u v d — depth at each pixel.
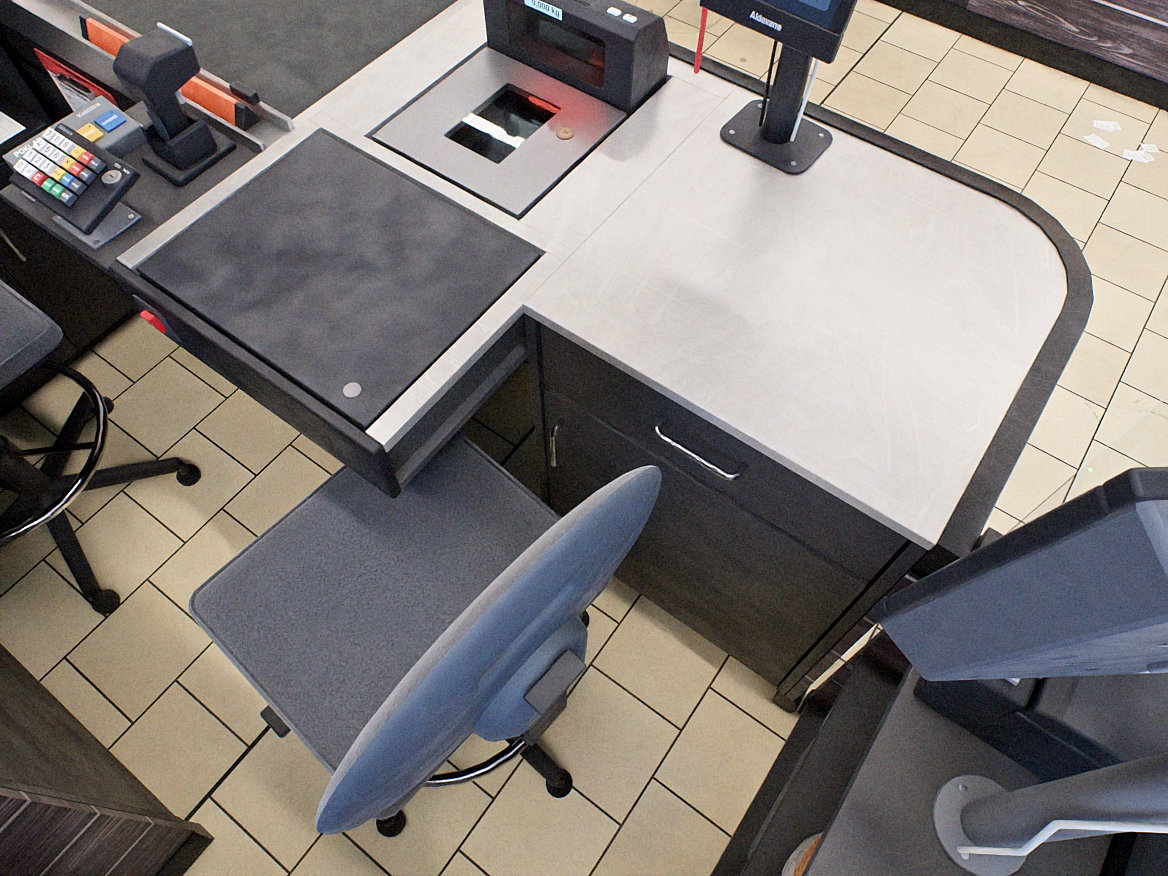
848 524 0.969
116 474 1.734
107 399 1.921
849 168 1.186
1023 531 0.370
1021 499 1.819
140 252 1.094
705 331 1.029
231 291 1.059
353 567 1.097
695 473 1.113
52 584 1.706
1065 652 0.387
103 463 1.856
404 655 1.042
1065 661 0.429
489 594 0.628
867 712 1.176
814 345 1.019
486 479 1.173
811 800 1.115
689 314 1.043
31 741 1.185
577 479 1.380
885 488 0.915
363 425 0.954
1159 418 1.932
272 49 1.329
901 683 0.841
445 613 1.068
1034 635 0.390
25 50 1.508
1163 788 0.496
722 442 1.010
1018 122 2.484
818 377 0.993
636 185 1.165
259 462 1.859
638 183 1.168
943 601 0.457
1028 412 0.965
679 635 1.656
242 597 1.075
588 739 1.551
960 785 0.776
